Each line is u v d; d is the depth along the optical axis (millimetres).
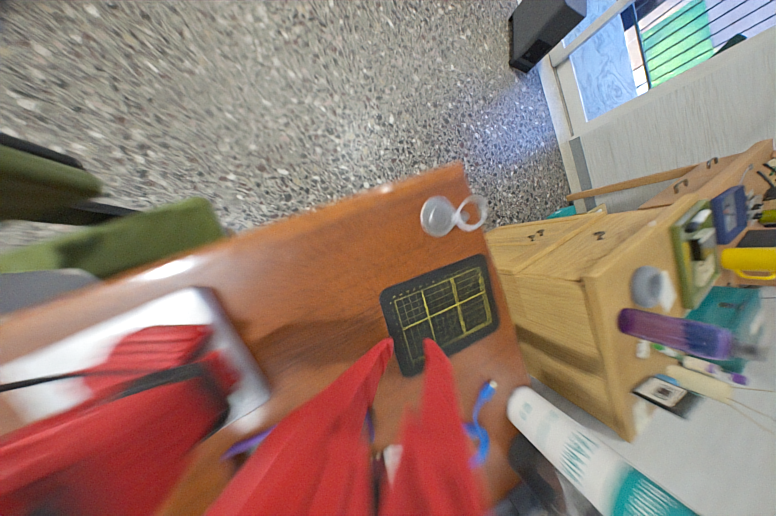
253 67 792
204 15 735
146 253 388
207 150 748
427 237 220
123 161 669
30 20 586
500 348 257
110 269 370
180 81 716
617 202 1317
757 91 761
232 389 123
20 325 123
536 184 1318
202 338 139
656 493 142
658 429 388
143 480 66
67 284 320
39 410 126
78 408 92
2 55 568
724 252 515
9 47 573
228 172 772
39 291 284
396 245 209
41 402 118
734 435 338
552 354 490
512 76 1244
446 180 227
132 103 673
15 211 212
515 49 1171
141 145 684
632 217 545
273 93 817
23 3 580
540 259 540
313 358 184
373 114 956
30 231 596
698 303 431
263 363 171
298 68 846
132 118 674
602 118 1260
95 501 56
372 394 80
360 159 939
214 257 159
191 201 411
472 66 1142
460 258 234
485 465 253
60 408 121
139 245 384
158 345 124
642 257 375
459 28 1111
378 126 964
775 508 261
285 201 839
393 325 206
